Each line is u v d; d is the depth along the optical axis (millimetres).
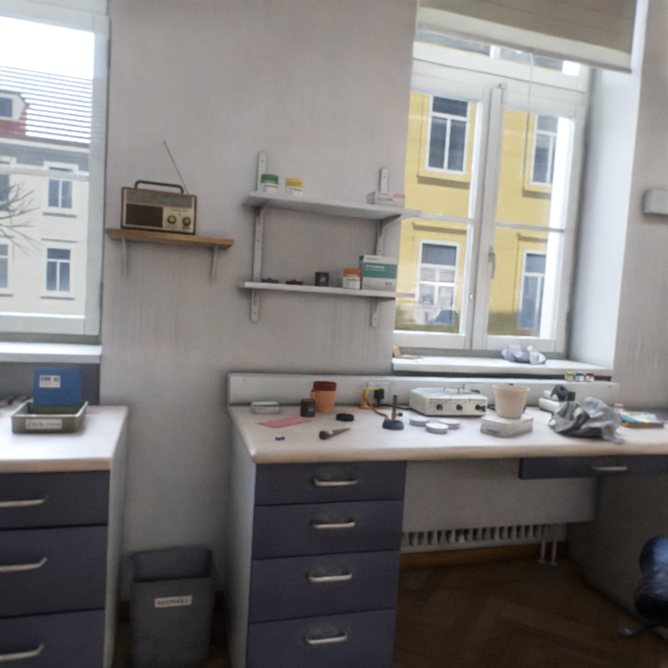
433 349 2720
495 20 2359
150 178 1997
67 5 2149
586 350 2803
